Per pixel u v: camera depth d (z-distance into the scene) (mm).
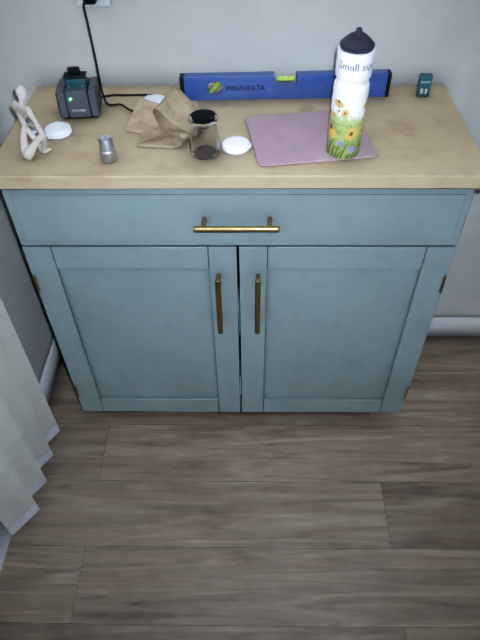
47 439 1593
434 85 1274
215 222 1123
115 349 1423
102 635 1292
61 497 1524
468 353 1852
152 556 1414
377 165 1050
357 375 1487
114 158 1062
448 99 1227
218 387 1521
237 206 1095
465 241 1622
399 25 1203
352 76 939
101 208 1102
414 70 1271
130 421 1686
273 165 1050
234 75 1199
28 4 1182
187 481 1552
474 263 1682
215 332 1362
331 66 1268
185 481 1552
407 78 1285
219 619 1313
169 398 1568
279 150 1080
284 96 1231
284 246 1171
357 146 1045
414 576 1374
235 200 1085
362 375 1487
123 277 1245
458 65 1262
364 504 1502
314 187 1046
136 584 1368
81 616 1320
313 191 1070
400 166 1047
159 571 1389
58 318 1333
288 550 1421
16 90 1002
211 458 1600
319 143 1096
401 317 1326
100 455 1610
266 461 1591
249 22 1203
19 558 1413
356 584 1363
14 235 1507
